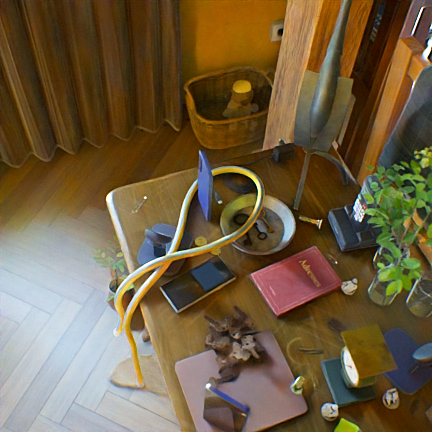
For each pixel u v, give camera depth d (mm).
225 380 1067
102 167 2391
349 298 1188
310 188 1363
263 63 2622
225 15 2334
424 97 1434
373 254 1256
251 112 2610
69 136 2314
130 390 1831
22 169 2369
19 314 1976
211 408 954
